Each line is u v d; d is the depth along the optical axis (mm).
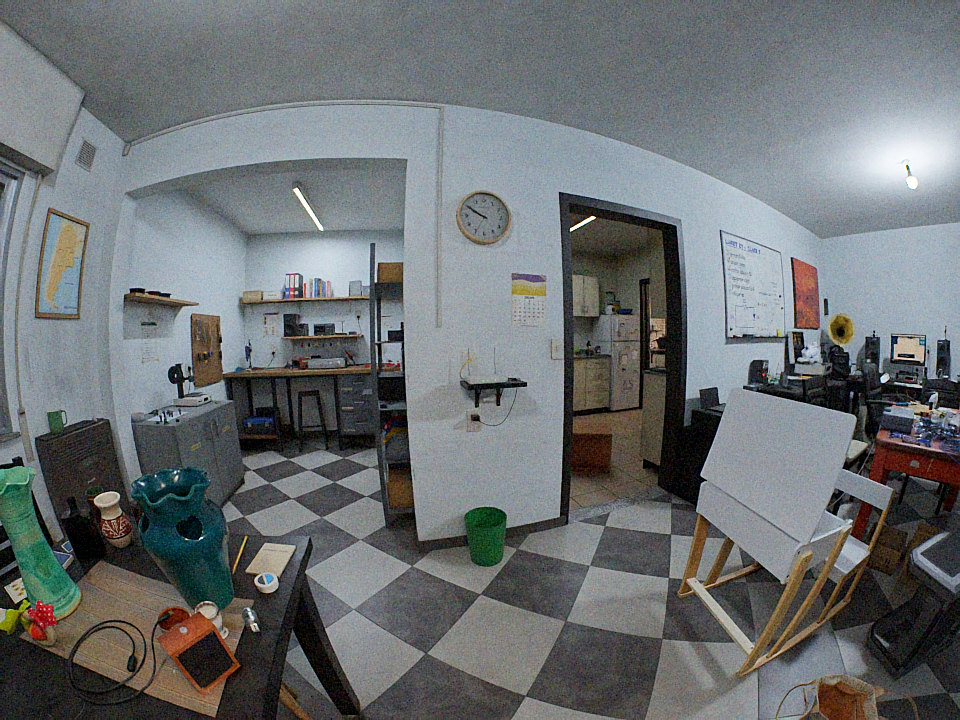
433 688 801
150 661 157
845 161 1306
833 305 3046
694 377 2239
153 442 1347
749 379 2487
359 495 2360
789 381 2476
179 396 1887
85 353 936
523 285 1801
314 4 721
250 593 438
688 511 1931
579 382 4746
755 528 798
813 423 699
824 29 421
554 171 1826
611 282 5519
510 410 1712
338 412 3335
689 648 849
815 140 1275
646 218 2039
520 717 674
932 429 639
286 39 872
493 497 1815
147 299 1474
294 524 1833
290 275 3431
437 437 1705
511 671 894
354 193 2759
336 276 3801
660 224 2134
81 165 610
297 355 3708
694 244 2192
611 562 1536
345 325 3869
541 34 1065
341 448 3357
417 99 1543
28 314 437
